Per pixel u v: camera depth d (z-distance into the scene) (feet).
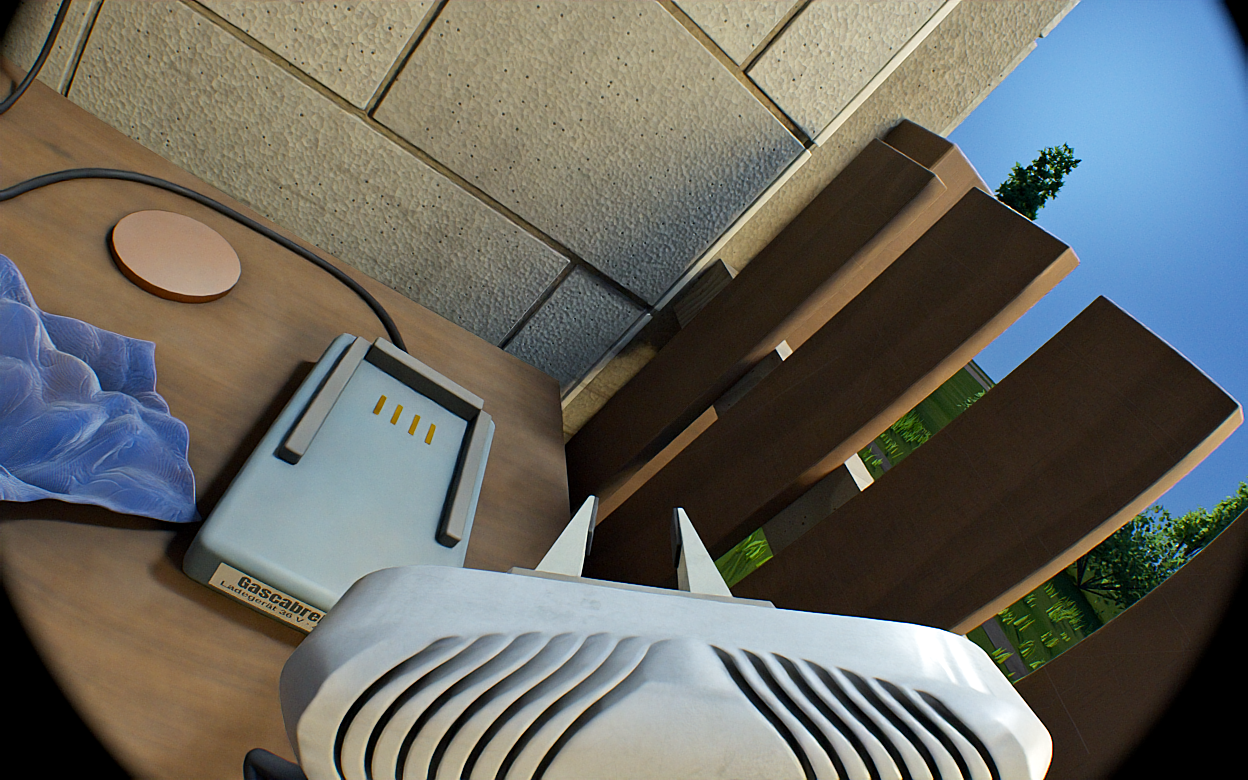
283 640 0.928
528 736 0.183
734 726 0.183
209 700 0.780
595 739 0.180
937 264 1.315
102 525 0.842
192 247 1.365
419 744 0.180
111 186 1.340
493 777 0.181
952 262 1.285
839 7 1.729
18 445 0.782
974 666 0.212
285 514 0.950
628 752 0.179
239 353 1.294
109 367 0.997
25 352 0.846
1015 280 1.139
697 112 1.852
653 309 2.250
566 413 2.474
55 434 0.820
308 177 1.786
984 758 0.188
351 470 1.111
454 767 0.181
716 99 1.838
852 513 1.172
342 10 1.543
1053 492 0.896
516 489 1.618
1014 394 1.031
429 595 0.219
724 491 1.476
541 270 2.086
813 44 1.782
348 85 1.654
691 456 1.638
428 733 0.180
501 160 1.846
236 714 0.792
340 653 0.190
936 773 0.183
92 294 1.110
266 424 1.216
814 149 1.980
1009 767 0.175
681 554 0.733
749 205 2.079
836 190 1.732
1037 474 0.931
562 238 2.024
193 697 0.766
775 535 1.369
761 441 1.465
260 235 1.628
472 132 1.785
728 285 1.916
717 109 1.856
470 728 0.180
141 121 1.604
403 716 0.180
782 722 0.191
